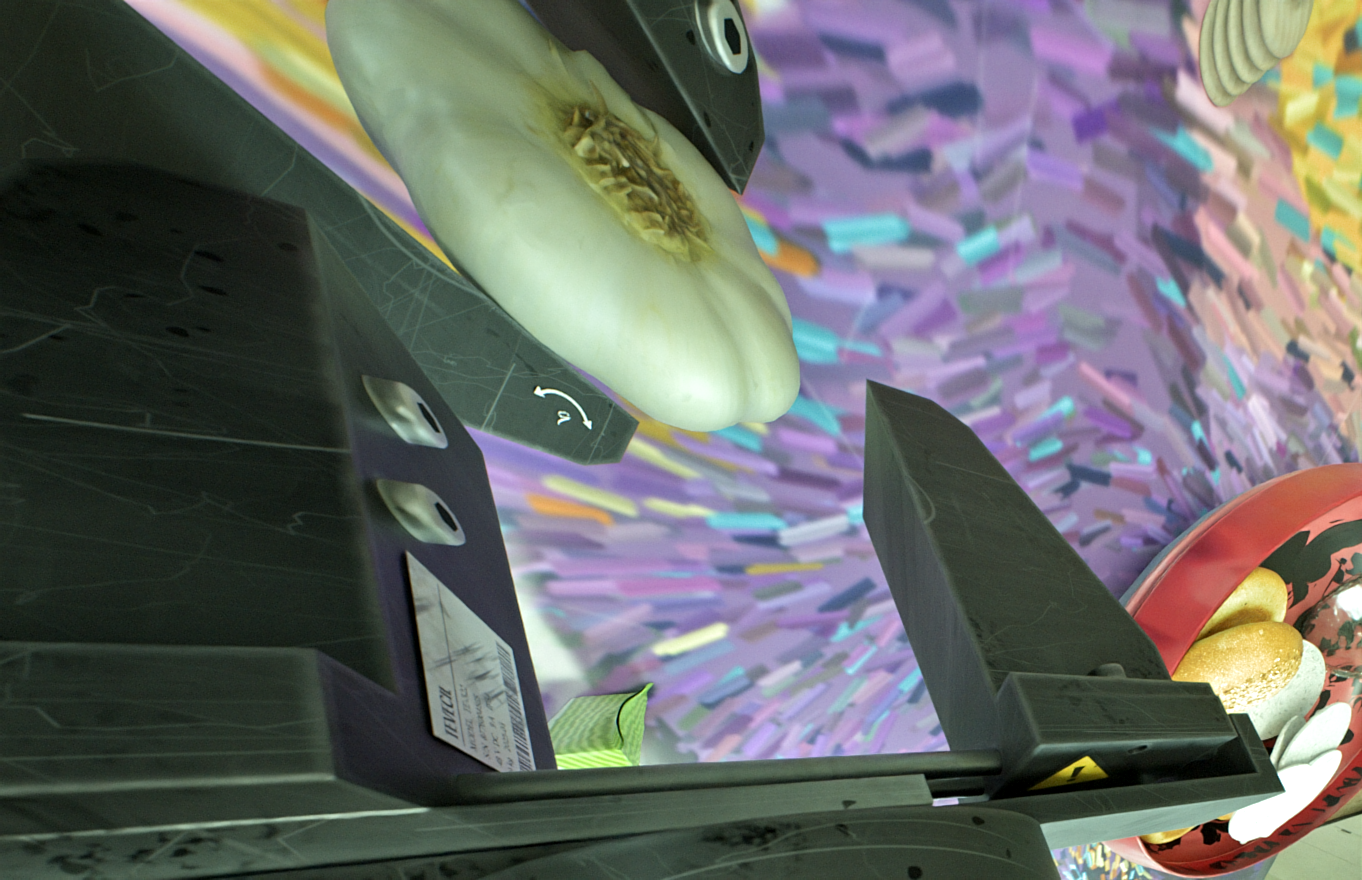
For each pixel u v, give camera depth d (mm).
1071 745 57
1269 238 178
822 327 139
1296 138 163
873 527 87
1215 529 186
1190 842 391
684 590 162
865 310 141
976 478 73
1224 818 351
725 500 153
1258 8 127
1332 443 250
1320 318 206
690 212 70
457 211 59
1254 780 77
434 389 60
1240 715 81
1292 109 158
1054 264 154
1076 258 156
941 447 72
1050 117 135
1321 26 149
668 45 63
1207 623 203
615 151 62
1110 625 76
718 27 63
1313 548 259
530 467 130
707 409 81
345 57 54
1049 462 191
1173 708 66
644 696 174
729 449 146
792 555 170
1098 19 128
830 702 211
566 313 67
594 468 136
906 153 127
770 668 190
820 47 111
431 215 60
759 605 175
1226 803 78
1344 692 369
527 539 138
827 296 136
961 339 155
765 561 168
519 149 58
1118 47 132
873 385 70
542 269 63
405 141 57
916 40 117
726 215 74
